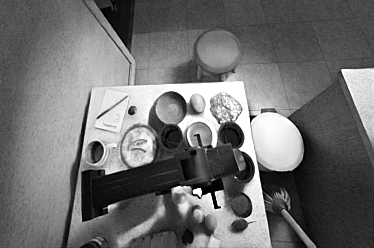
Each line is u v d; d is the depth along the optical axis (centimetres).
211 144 79.1
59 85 90.9
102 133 97.1
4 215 62.4
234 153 62.0
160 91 102.3
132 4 223.0
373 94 75.3
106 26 137.4
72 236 81.1
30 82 75.9
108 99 103.2
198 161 52.9
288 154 109.0
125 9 221.5
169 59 188.3
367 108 73.6
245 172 82.7
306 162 117.7
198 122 83.9
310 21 186.2
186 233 74.9
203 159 53.5
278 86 164.9
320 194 105.2
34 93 77.3
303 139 118.8
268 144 111.8
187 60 185.5
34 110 76.6
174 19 207.2
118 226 80.5
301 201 129.3
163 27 204.7
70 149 94.3
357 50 169.1
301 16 189.7
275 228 127.6
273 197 118.4
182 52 189.7
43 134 79.7
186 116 95.4
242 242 73.6
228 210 78.1
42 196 76.7
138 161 89.2
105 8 226.0
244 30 191.2
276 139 112.2
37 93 78.6
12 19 70.9
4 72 66.4
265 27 189.6
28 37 76.8
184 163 53.7
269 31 187.3
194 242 75.4
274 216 130.1
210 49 137.9
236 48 135.9
